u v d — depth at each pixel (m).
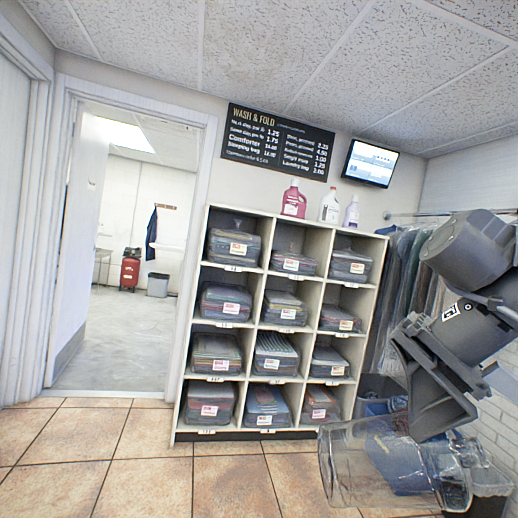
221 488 1.495
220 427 1.781
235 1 1.129
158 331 3.396
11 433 1.625
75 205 2.006
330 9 1.086
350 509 1.509
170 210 5.130
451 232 0.275
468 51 1.181
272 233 1.708
